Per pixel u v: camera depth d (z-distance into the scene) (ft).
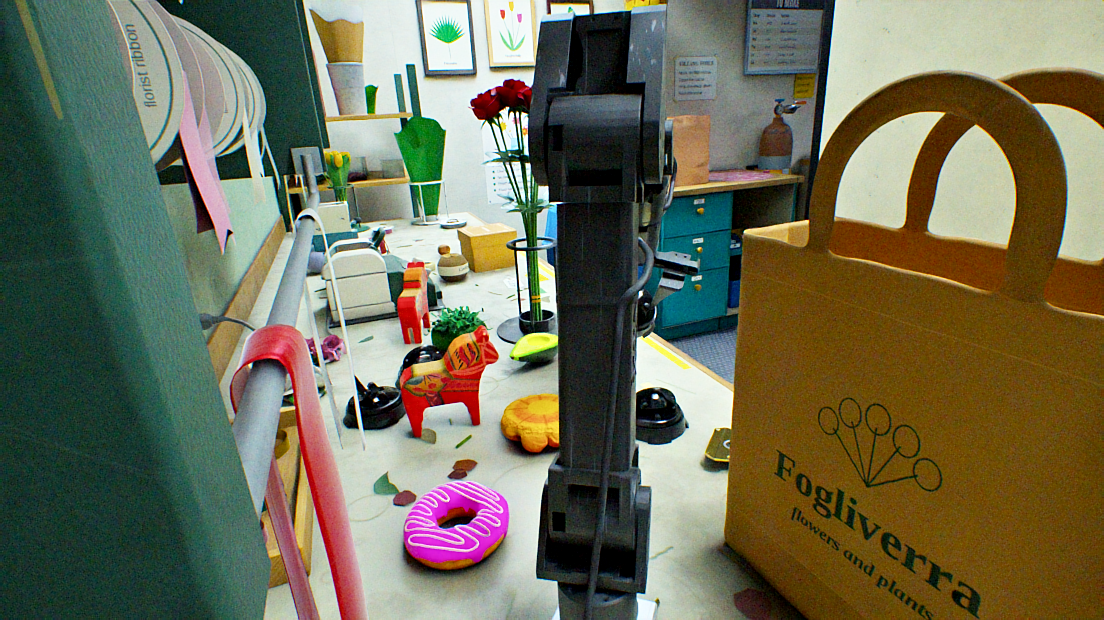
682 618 1.500
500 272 4.866
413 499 2.016
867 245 1.471
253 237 4.987
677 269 2.357
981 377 0.958
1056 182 0.812
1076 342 0.826
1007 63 4.276
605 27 1.245
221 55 1.283
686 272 2.353
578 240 1.198
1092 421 0.828
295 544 0.838
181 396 0.168
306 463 0.678
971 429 0.990
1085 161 3.930
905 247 1.378
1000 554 0.986
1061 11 3.913
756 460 1.540
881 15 5.160
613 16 1.240
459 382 2.381
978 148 4.573
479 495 1.848
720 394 2.641
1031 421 0.901
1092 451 0.835
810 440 1.343
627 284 1.196
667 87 10.953
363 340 3.501
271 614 1.578
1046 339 0.860
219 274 3.558
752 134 12.017
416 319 3.343
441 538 1.660
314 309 4.151
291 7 2.000
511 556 1.740
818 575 1.405
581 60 1.394
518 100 2.922
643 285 1.177
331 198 9.312
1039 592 0.940
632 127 1.116
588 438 1.271
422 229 6.923
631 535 1.269
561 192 1.174
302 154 2.137
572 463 1.291
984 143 4.524
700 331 11.004
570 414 1.271
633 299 1.211
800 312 1.295
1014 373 0.910
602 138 1.132
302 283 1.018
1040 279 0.852
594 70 1.262
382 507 1.991
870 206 5.612
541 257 11.053
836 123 5.824
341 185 6.811
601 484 1.236
